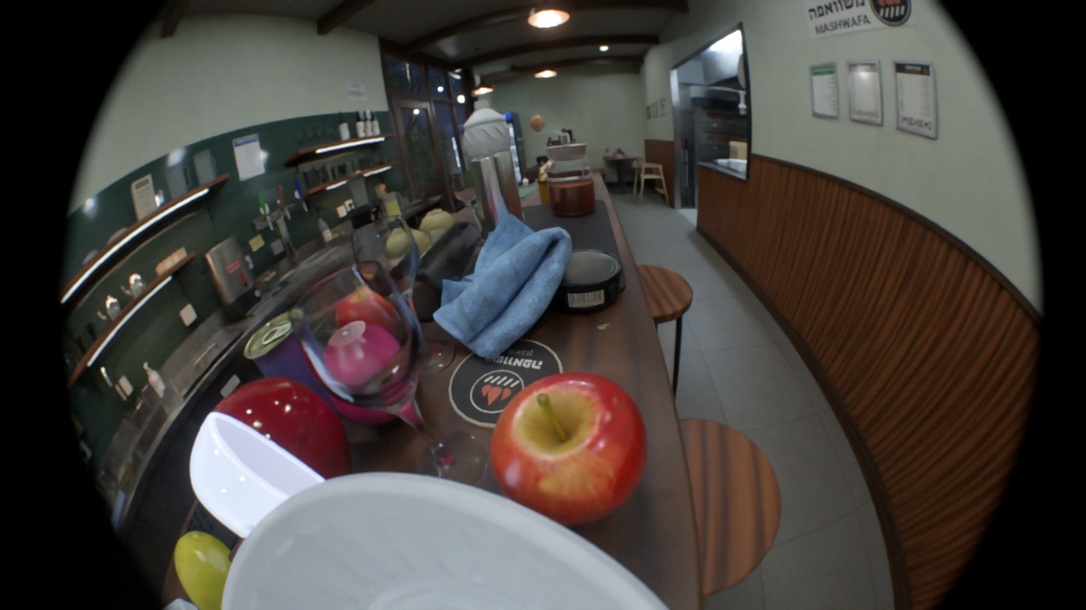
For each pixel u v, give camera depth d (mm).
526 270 241
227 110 609
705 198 2841
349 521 68
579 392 115
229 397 76
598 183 904
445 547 79
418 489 75
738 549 243
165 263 407
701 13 1520
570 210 548
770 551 576
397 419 190
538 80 5041
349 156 1867
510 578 77
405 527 76
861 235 768
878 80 325
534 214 614
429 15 1693
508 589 79
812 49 622
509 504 75
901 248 517
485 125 405
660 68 3287
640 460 97
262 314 847
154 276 372
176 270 469
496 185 319
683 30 2049
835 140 784
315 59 1143
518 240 356
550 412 100
